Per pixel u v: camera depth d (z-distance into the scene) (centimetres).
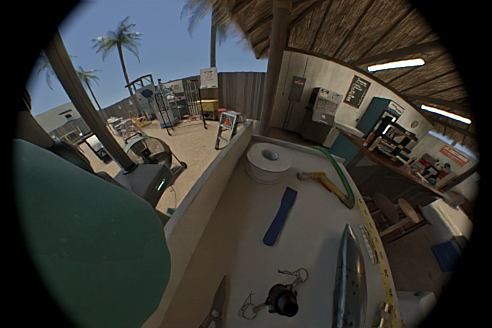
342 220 20.7
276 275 13.2
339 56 132.8
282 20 44.4
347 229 15.3
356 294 5.6
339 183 31.6
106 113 465.8
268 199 26.2
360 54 96.2
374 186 91.6
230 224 20.7
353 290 6.3
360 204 24.0
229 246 17.2
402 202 43.5
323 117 194.1
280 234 19.4
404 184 63.5
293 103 247.2
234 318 7.6
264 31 117.8
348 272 8.8
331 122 191.5
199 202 15.3
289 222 21.4
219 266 14.1
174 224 10.4
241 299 10.1
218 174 20.9
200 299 9.3
